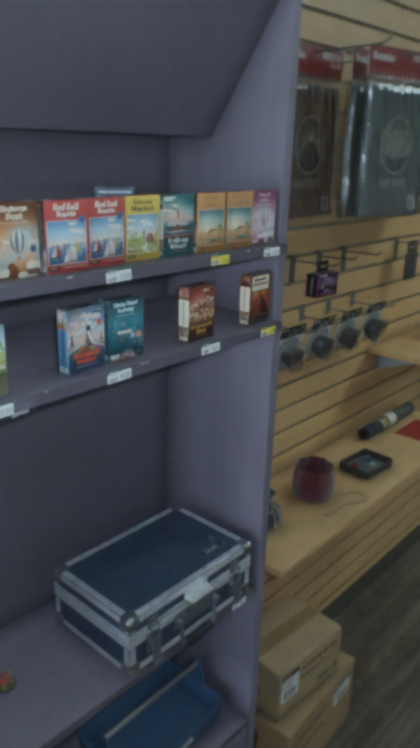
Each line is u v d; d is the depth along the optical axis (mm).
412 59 1656
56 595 1282
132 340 979
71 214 829
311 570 2367
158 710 1565
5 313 1121
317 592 2455
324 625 1996
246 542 1360
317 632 1966
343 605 2712
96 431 1346
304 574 2332
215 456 1422
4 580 1260
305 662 1882
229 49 1082
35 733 1057
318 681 1973
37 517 1284
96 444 1355
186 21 979
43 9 820
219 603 1332
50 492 1293
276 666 1833
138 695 1575
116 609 1157
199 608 1275
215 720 1526
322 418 2152
